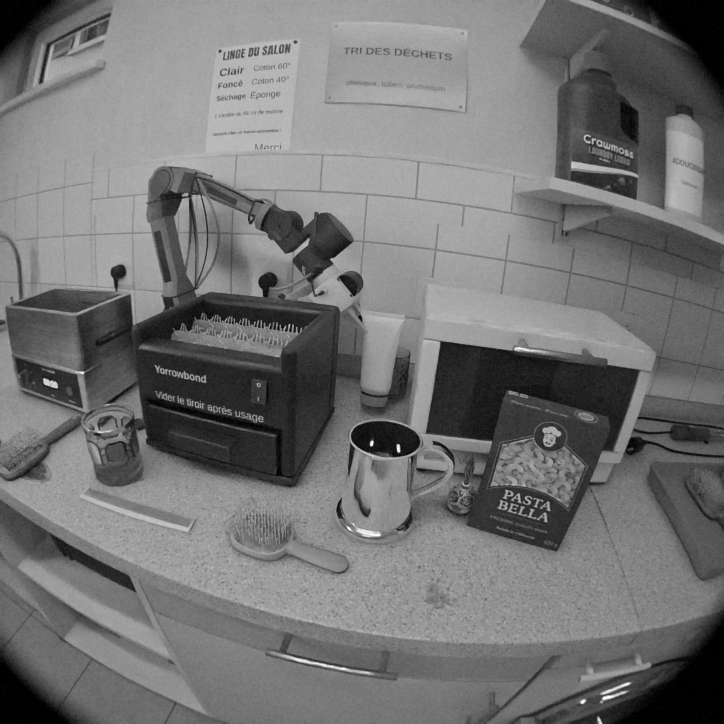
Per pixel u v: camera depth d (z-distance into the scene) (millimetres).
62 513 439
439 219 813
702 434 694
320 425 681
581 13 402
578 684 438
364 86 741
